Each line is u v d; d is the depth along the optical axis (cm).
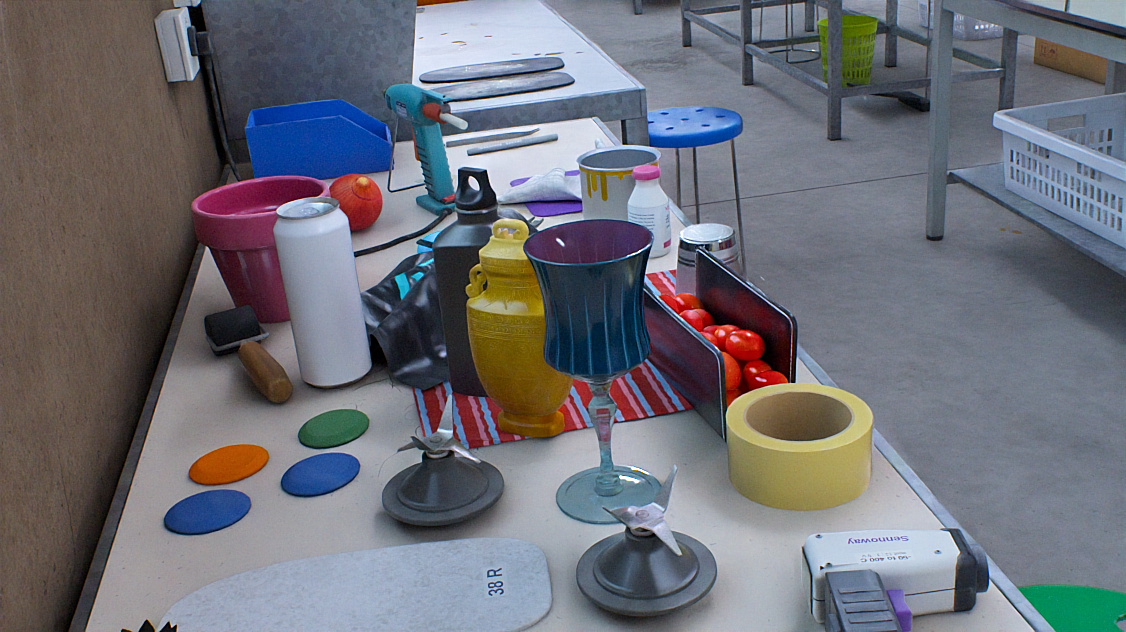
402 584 79.2
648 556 74.2
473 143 184.6
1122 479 219.6
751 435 84.5
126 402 111.2
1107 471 222.5
